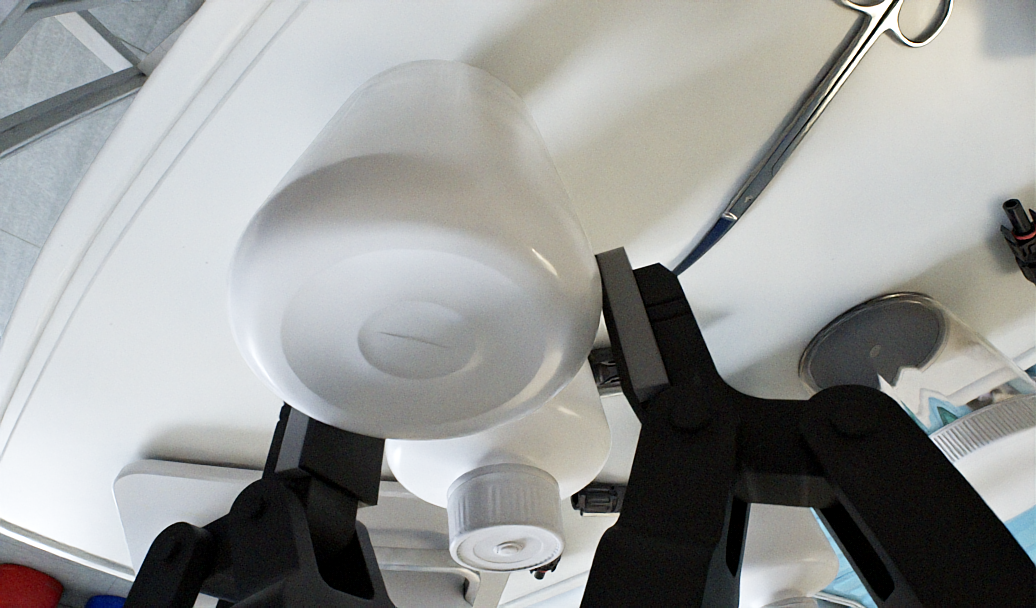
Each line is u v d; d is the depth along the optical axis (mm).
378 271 76
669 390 77
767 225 228
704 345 85
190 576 86
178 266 220
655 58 182
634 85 187
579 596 553
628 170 208
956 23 177
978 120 202
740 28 177
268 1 161
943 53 184
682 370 84
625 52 180
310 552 84
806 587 215
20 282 1235
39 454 290
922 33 179
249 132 188
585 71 183
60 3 332
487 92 125
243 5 160
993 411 186
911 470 58
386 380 91
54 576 2197
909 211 228
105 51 821
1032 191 225
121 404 268
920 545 52
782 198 220
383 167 74
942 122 202
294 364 86
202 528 95
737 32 178
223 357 252
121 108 1008
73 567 2140
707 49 181
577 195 213
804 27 177
